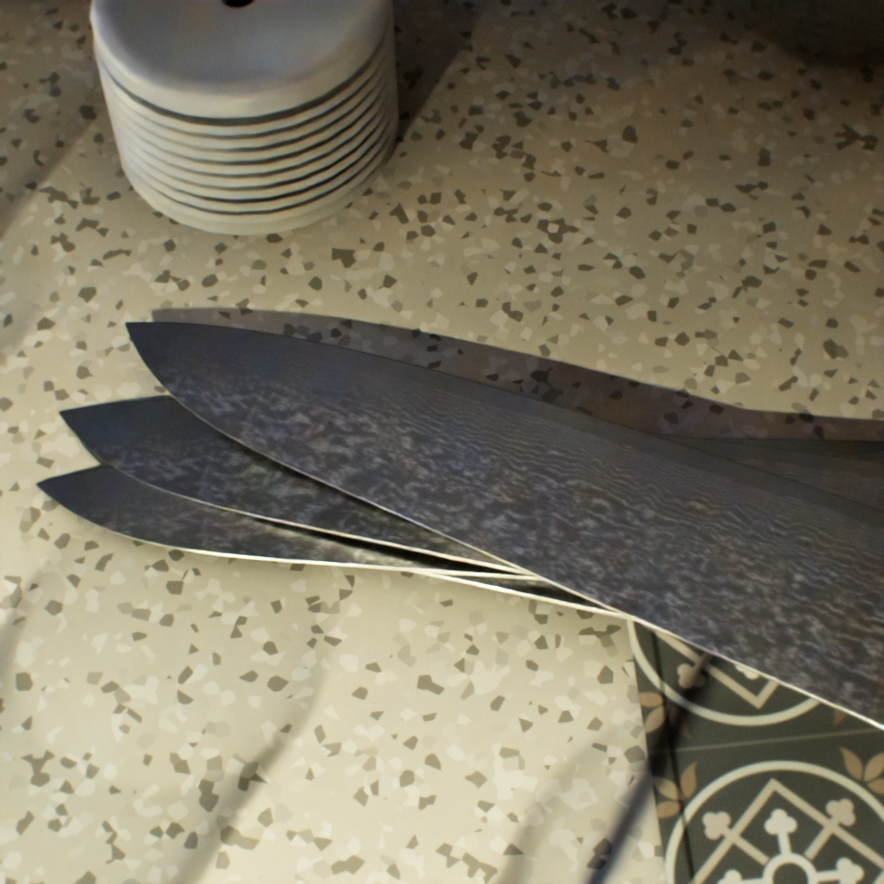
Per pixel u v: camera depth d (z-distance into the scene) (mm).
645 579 399
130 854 387
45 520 433
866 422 442
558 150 491
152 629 416
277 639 414
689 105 499
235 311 465
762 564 396
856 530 396
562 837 387
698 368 452
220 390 439
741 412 444
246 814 392
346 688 407
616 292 465
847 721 398
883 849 382
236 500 427
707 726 399
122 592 422
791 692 402
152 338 449
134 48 444
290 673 410
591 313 462
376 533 417
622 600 398
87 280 471
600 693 405
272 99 436
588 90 503
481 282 468
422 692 406
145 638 415
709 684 404
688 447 412
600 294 465
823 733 397
